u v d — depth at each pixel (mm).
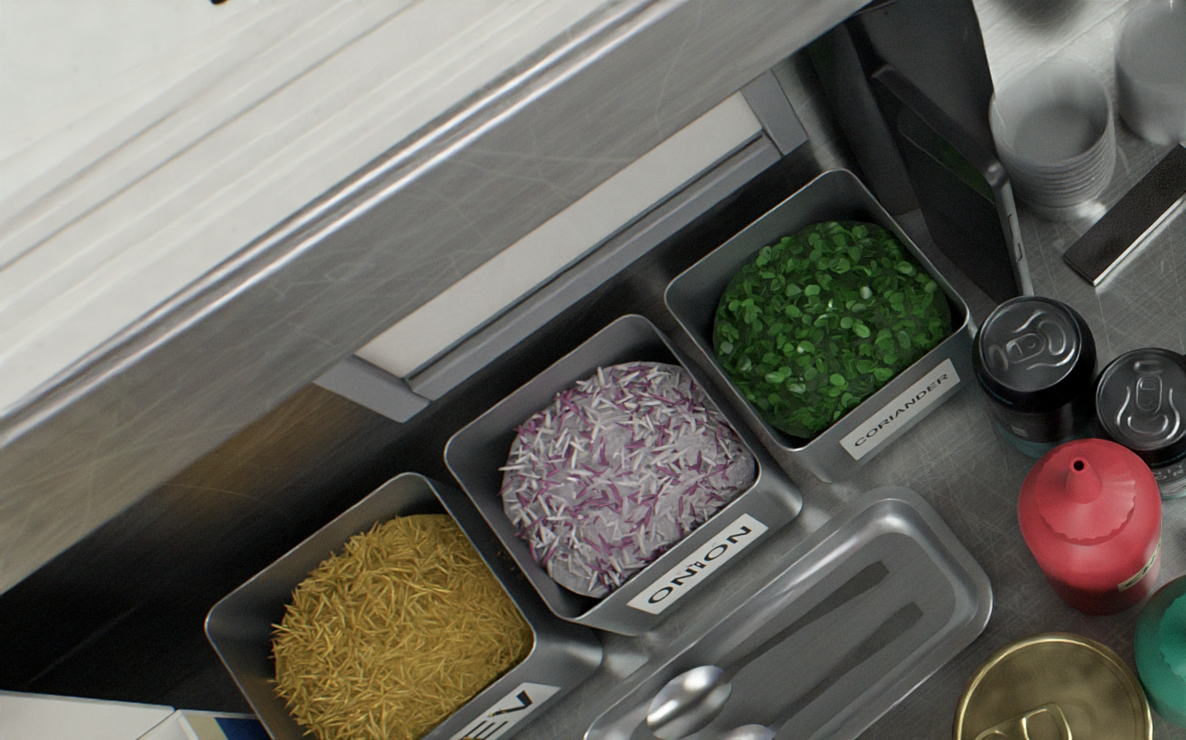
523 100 164
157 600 518
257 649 536
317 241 159
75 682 522
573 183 183
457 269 180
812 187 580
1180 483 563
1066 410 535
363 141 153
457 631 528
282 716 516
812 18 191
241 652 524
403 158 158
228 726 507
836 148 603
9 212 126
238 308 158
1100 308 635
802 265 585
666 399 563
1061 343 521
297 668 527
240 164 144
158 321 151
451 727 511
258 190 148
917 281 588
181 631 545
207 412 168
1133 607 591
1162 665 450
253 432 480
